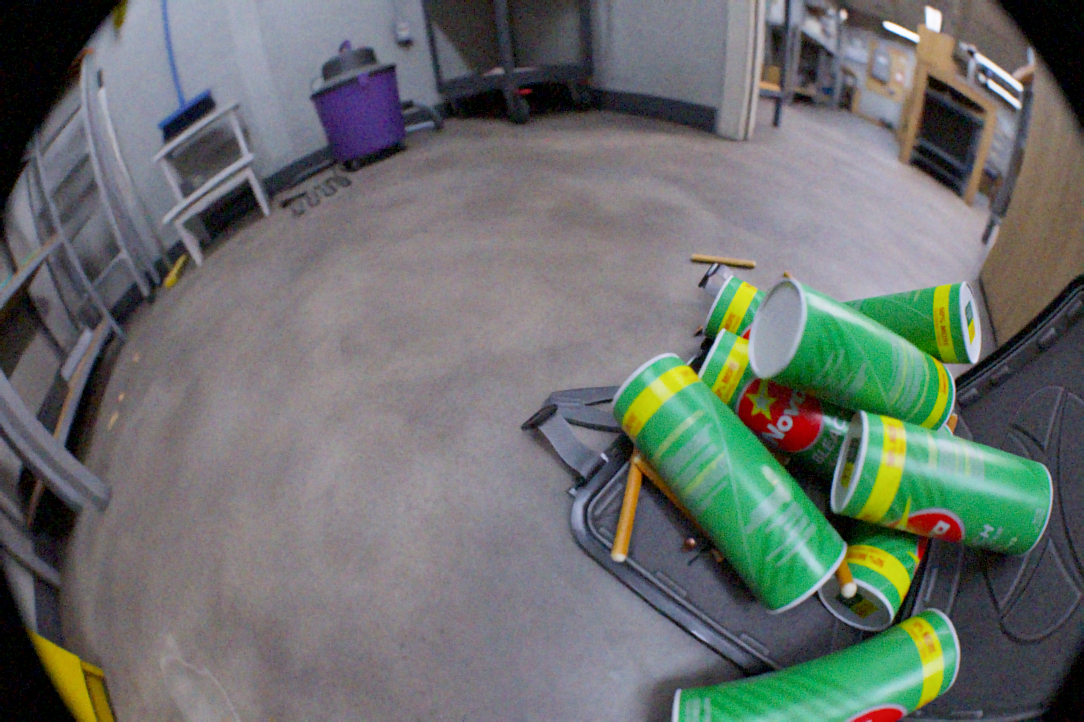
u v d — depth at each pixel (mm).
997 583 83
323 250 617
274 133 961
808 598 197
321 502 287
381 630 218
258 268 638
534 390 352
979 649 65
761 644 182
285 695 169
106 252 564
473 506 283
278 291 543
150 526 251
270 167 1049
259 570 240
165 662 143
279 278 577
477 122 1280
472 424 333
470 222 594
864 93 3825
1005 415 151
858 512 155
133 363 513
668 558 234
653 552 238
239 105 703
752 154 856
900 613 154
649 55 946
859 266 474
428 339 410
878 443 147
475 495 289
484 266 496
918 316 189
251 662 181
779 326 197
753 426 249
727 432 203
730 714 125
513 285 461
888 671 93
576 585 240
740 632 192
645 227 540
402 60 1113
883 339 167
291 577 240
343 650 205
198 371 433
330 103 788
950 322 157
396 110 959
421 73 1219
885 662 99
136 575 200
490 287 462
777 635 186
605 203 605
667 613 203
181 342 508
